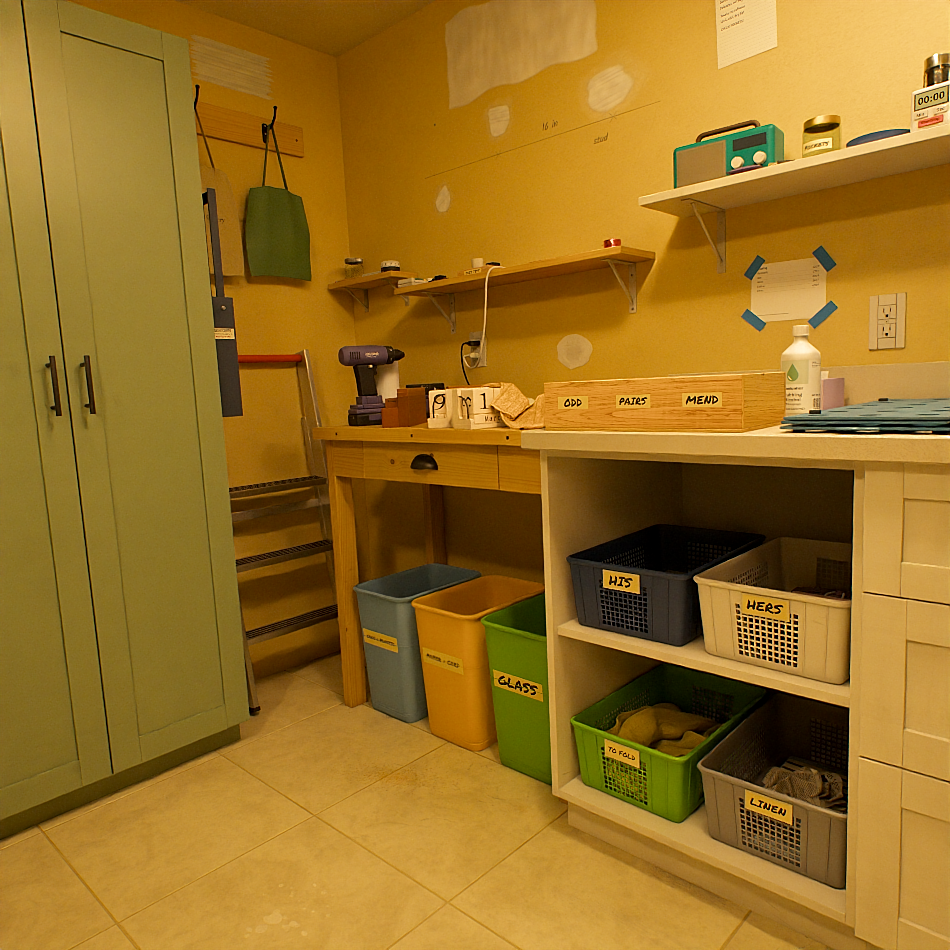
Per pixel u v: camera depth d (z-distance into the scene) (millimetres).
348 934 1355
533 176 2140
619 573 1450
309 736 2138
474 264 2192
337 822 1707
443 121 2357
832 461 1115
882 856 1118
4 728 1640
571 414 1404
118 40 1731
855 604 1118
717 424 1209
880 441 1025
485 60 2208
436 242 2446
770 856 1317
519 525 2349
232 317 2022
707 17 1736
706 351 1841
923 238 1491
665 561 1825
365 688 2346
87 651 1753
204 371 1929
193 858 1599
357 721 2219
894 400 1504
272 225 2460
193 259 1892
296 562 2671
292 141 2545
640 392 1298
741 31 1685
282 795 1834
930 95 1294
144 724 1871
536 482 1672
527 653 1787
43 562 1680
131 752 1842
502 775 1876
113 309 1762
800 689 1207
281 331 2575
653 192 1886
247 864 1570
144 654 1861
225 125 2364
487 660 1983
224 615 2008
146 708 1872
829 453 1074
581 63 1984
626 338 1994
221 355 2004
